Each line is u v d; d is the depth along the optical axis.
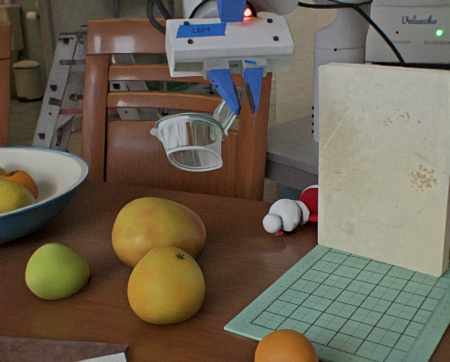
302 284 0.667
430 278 0.671
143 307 0.587
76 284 0.656
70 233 0.823
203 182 1.237
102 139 1.287
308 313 0.612
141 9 5.074
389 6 1.757
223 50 0.624
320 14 2.227
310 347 0.488
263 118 1.121
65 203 0.805
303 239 0.781
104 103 1.278
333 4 1.075
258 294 0.657
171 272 0.586
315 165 1.065
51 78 3.139
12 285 0.694
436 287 0.652
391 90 0.647
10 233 0.742
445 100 0.616
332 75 0.682
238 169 1.155
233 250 0.758
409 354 0.545
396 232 0.688
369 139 0.678
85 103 1.277
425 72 0.624
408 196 0.668
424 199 0.657
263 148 1.130
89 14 4.473
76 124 4.458
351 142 0.693
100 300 0.656
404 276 0.677
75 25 4.347
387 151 0.669
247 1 0.700
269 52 0.638
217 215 0.864
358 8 1.081
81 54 3.486
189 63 0.623
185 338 0.585
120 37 1.264
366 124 0.675
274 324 0.596
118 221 0.684
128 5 4.902
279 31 0.645
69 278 0.649
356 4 1.083
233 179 1.184
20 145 4.143
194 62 0.623
